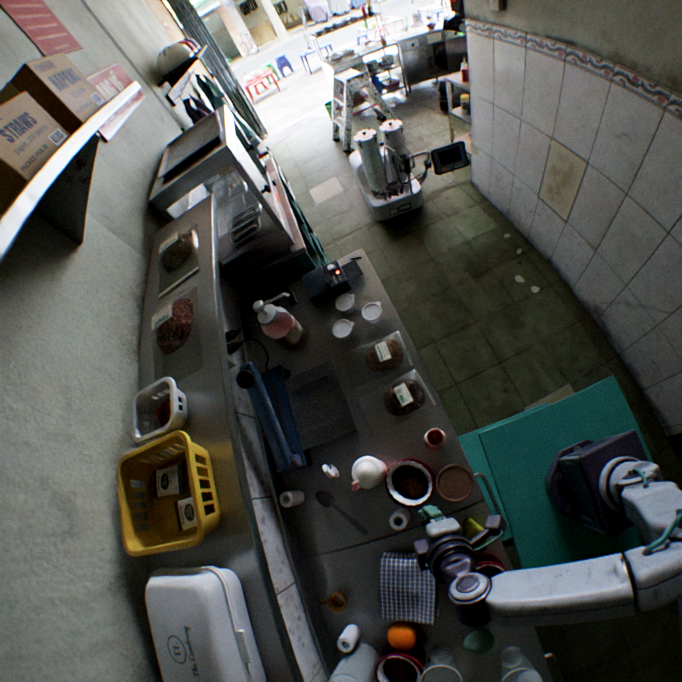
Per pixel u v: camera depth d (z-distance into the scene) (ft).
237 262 3.492
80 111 1.045
